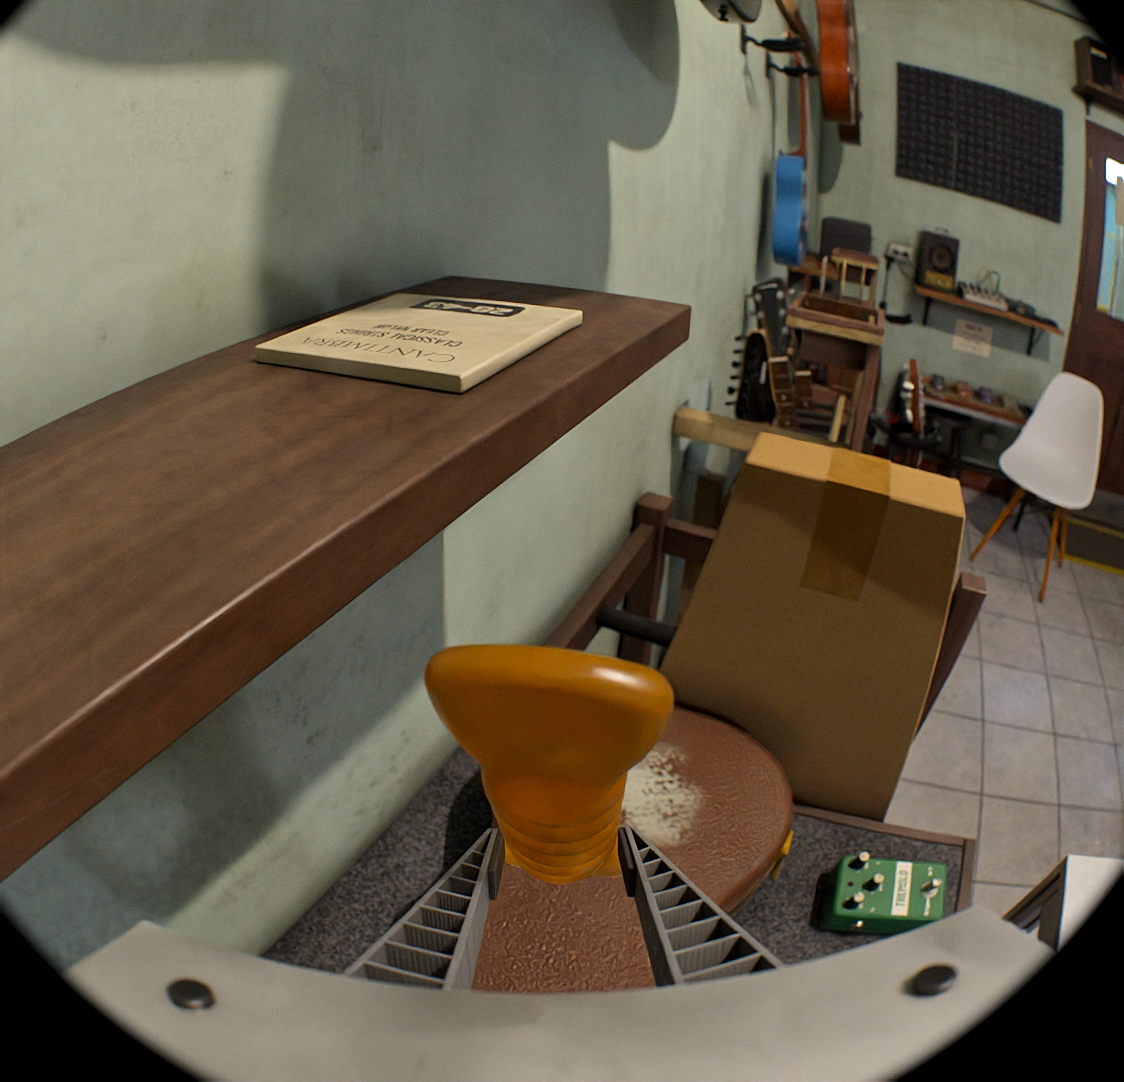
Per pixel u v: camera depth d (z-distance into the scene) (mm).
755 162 1285
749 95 1143
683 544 953
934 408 2589
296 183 301
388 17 310
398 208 378
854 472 431
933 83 2131
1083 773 1197
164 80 206
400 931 104
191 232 253
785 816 424
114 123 193
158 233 236
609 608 802
